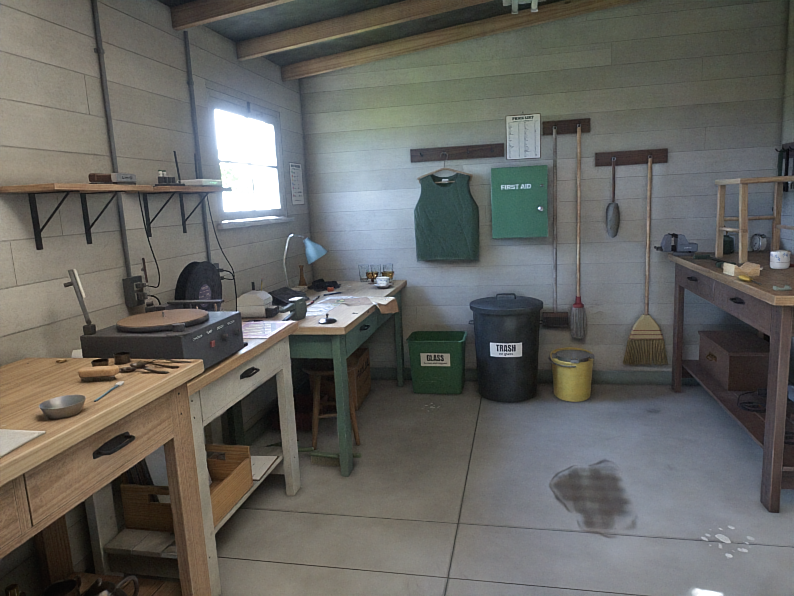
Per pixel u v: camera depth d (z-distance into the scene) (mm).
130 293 2206
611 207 3672
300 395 3680
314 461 2935
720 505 2380
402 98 3903
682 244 3488
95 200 2076
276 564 2133
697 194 3633
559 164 3770
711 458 2793
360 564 2109
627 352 3845
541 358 4017
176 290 2344
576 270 3865
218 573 1968
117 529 2029
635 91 3603
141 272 2323
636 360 3842
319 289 3789
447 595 1922
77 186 1730
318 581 2025
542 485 2614
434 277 4072
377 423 3437
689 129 3578
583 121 3679
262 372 2318
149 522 2030
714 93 3516
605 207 3758
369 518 2412
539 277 3923
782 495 2433
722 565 2005
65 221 1937
